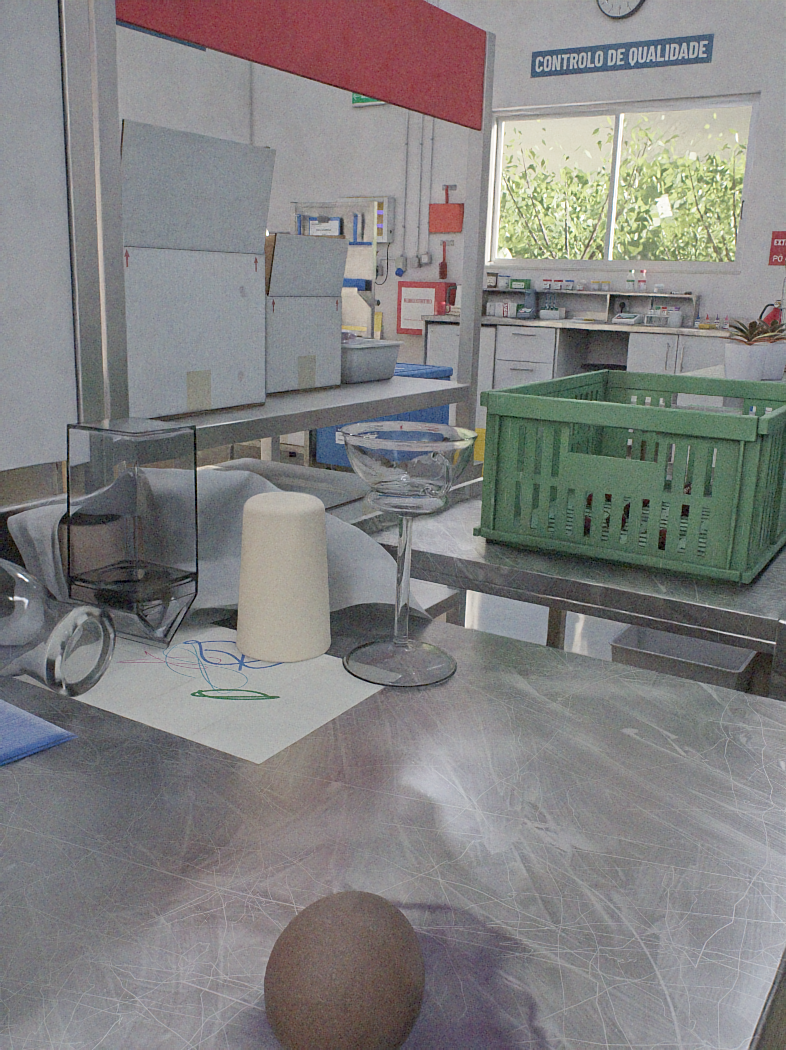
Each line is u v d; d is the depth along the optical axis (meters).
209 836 0.515
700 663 2.719
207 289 1.298
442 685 0.715
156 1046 0.374
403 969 0.350
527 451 1.058
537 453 1.208
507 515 1.086
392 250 7.740
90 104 0.931
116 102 1.038
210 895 0.466
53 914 0.449
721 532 0.967
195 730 0.633
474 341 1.807
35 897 0.460
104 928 0.440
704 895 0.477
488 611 3.524
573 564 1.035
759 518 0.957
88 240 0.954
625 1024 0.393
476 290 1.782
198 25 1.124
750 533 0.961
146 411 1.236
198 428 1.222
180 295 1.256
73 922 0.444
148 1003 0.396
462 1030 0.386
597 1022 0.393
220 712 0.660
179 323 1.262
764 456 0.942
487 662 0.761
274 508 0.727
